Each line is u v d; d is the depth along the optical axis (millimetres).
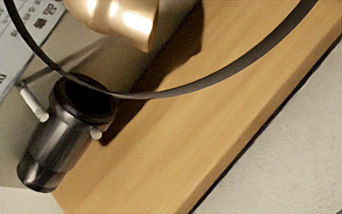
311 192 507
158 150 542
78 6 443
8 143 522
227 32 526
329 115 508
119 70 541
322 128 509
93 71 525
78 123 486
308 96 518
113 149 564
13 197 652
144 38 438
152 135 546
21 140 528
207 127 523
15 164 542
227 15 528
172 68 546
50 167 512
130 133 557
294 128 520
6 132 513
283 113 527
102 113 513
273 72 502
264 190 525
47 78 501
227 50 523
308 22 493
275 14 507
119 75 545
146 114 552
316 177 506
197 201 537
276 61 502
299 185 512
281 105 528
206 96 527
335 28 489
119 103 567
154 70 554
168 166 535
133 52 537
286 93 508
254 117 505
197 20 541
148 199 540
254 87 508
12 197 653
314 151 510
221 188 544
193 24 542
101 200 562
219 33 529
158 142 543
